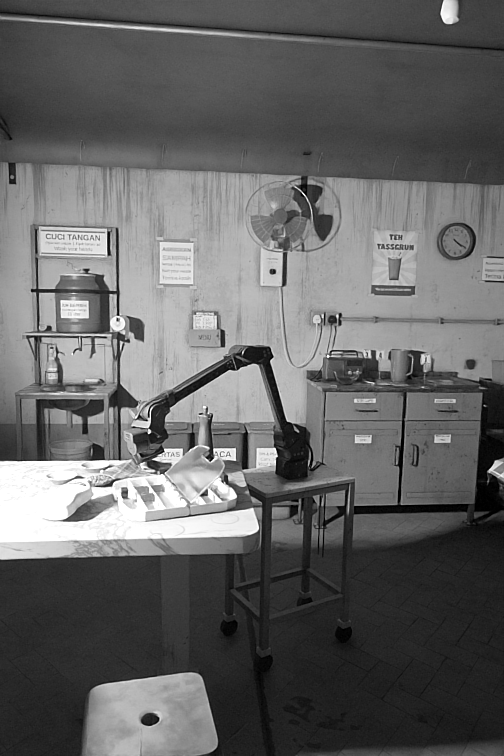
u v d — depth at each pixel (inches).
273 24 95.00
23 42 99.50
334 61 104.86
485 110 120.36
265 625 80.79
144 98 116.57
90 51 102.03
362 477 134.43
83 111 122.34
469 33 97.10
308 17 93.04
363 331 149.03
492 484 152.96
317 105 118.69
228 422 142.56
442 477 136.61
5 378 140.92
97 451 145.77
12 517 58.97
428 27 95.58
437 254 148.41
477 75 108.99
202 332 141.81
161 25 94.57
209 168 138.36
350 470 133.88
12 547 53.45
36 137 132.14
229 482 72.14
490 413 155.90
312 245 144.63
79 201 137.26
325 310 147.22
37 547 53.70
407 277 148.31
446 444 135.59
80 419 144.22
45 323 140.19
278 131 131.54
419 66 106.34
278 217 128.96
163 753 43.64
